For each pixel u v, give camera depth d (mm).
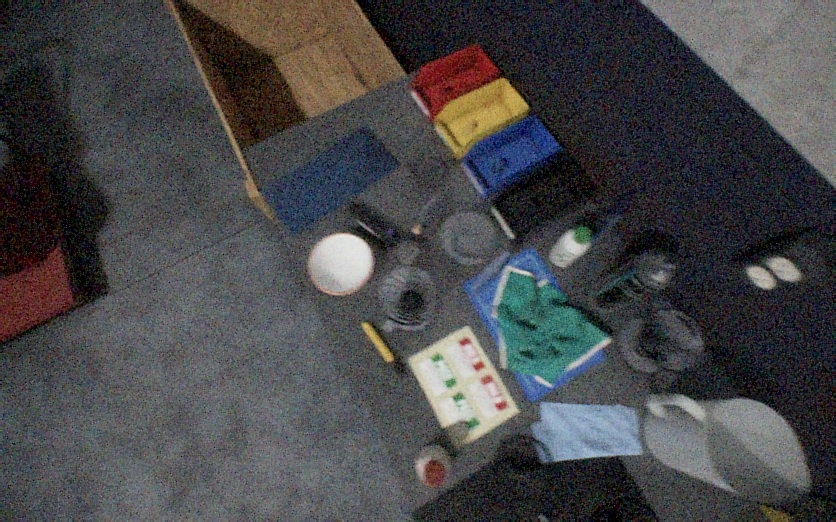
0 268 1636
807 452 686
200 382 1633
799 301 568
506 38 903
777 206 531
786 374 649
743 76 491
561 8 708
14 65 2241
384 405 757
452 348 790
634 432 733
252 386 1626
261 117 1958
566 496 701
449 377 771
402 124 976
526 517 691
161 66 2218
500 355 786
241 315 1727
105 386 1632
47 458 1542
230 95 1888
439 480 617
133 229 1874
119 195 1938
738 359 731
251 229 1866
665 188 694
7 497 1495
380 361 785
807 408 643
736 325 696
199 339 1694
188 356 1670
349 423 1575
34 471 1526
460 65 1000
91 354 1677
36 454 1547
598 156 815
